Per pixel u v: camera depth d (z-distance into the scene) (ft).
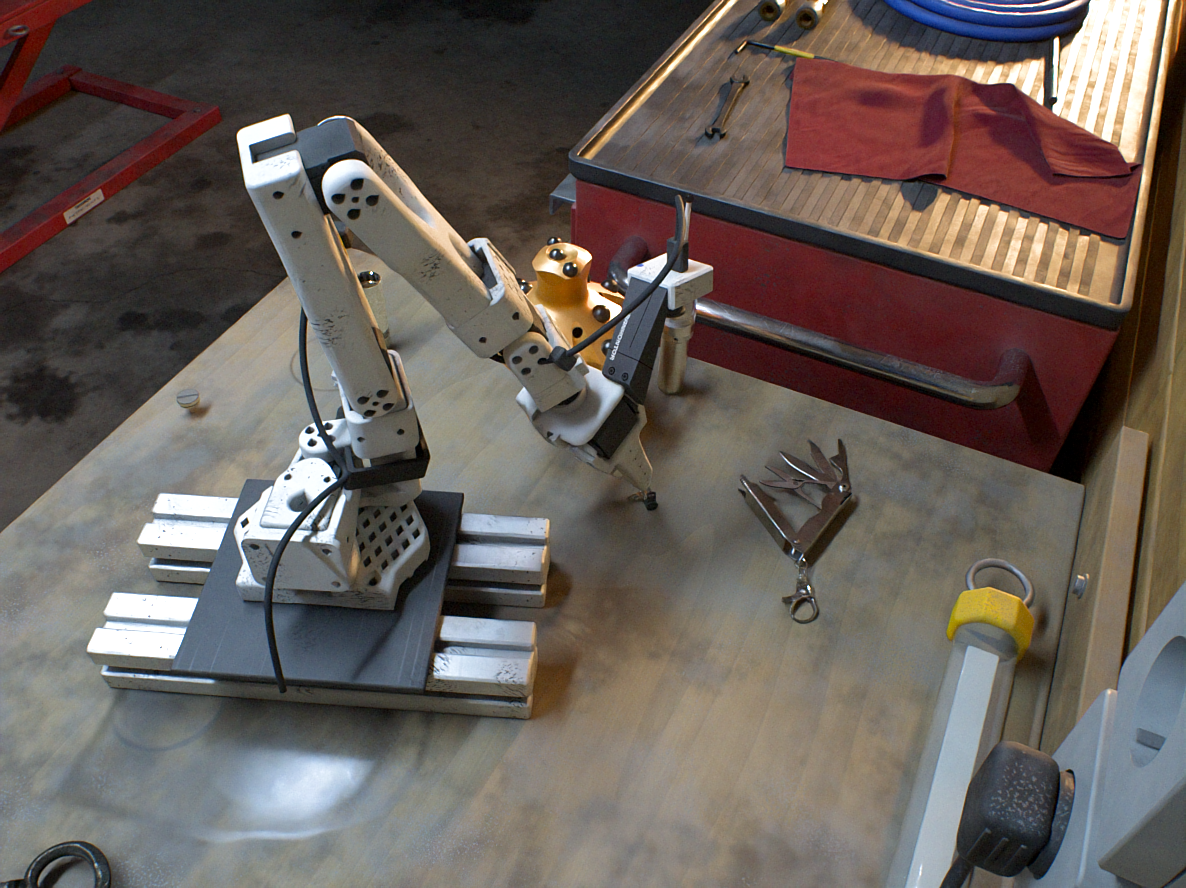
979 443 2.763
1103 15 3.545
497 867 1.670
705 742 1.833
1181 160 3.017
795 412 2.429
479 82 9.527
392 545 1.863
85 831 1.692
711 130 2.888
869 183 2.738
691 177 2.733
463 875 1.660
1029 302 2.402
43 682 1.885
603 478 2.270
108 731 1.820
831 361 2.525
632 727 1.851
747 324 2.574
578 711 1.871
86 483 2.226
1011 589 2.082
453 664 1.781
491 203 8.125
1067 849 1.027
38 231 7.558
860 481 2.280
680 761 1.807
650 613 2.024
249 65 9.687
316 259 1.445
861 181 2.743
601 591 2.056
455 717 1.857
